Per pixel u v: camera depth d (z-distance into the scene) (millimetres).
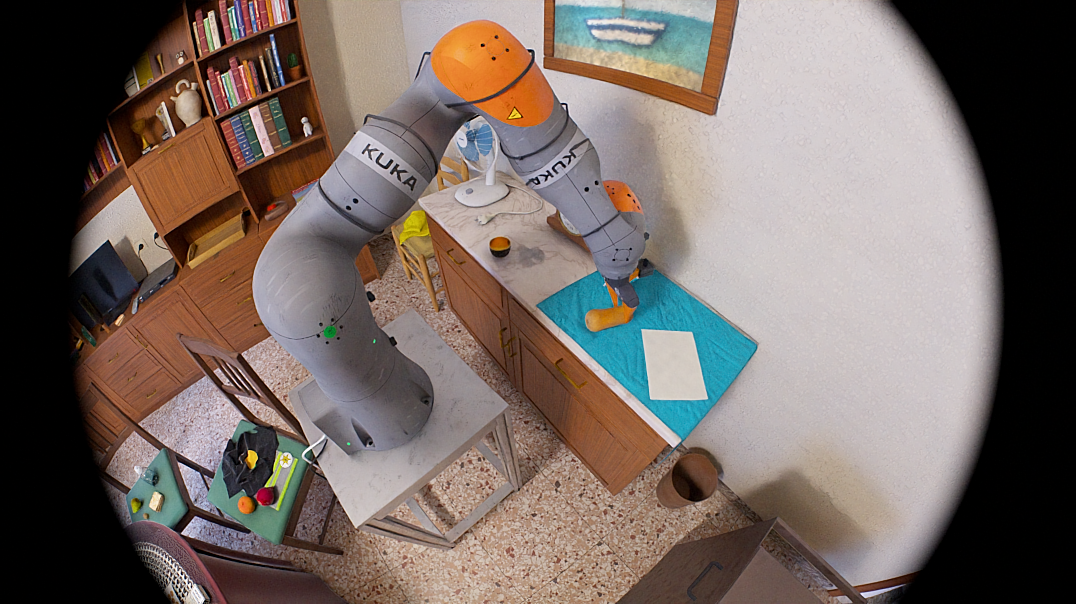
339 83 1590
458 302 1643
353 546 1099
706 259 884
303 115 1559
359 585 984
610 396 827
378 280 2223
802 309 689
